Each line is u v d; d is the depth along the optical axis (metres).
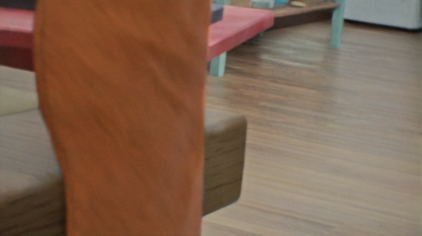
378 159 4.186
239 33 0.786
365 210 3.539
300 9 6.210
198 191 0.399
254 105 4.936
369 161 4.146
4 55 0.772
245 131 0.438
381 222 3.431
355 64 6.211
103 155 0.348
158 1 0.353
